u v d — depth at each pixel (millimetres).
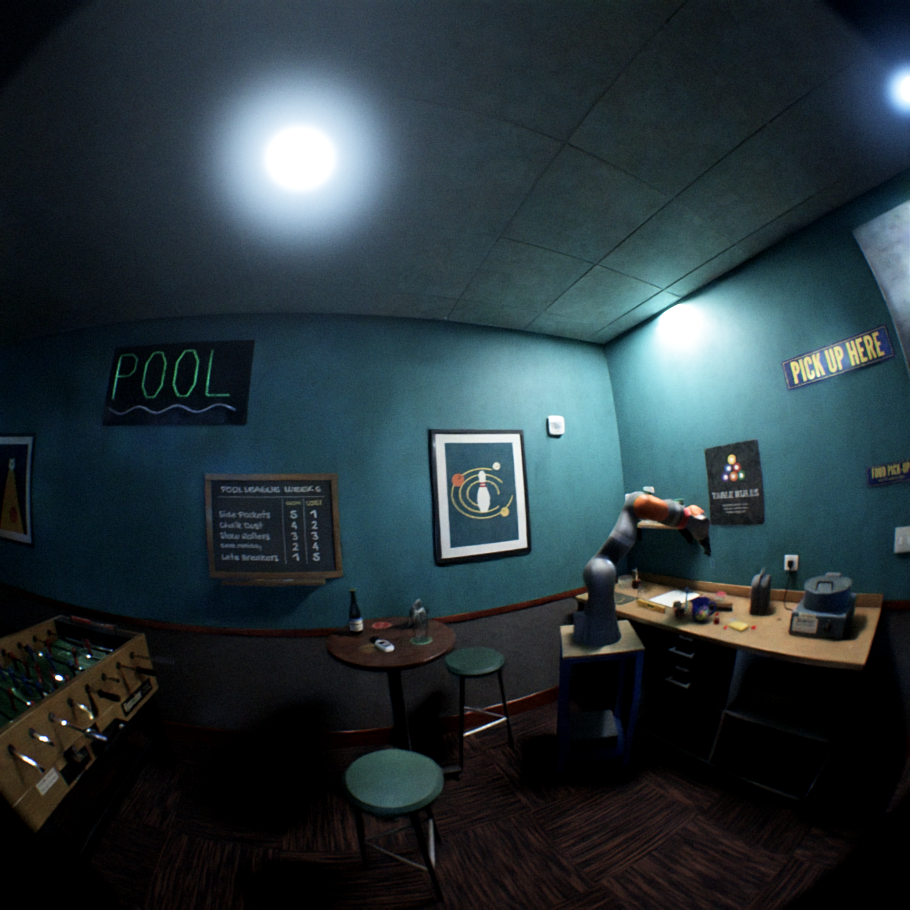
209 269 1384
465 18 433
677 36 350
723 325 1642
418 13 409
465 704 1881
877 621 535
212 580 1567
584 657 1363
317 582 1683
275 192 1028
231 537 1649
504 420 2315
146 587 1399
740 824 430
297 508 1805
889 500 672
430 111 781
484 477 2191
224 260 1353
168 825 460
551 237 1466
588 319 2326
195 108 526
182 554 1530
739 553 1536
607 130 814
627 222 1303
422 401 2155
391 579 1907
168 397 1628
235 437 1756
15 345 1113
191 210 967
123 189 685
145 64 257
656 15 300
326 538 1828
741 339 1531
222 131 665
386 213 1269
